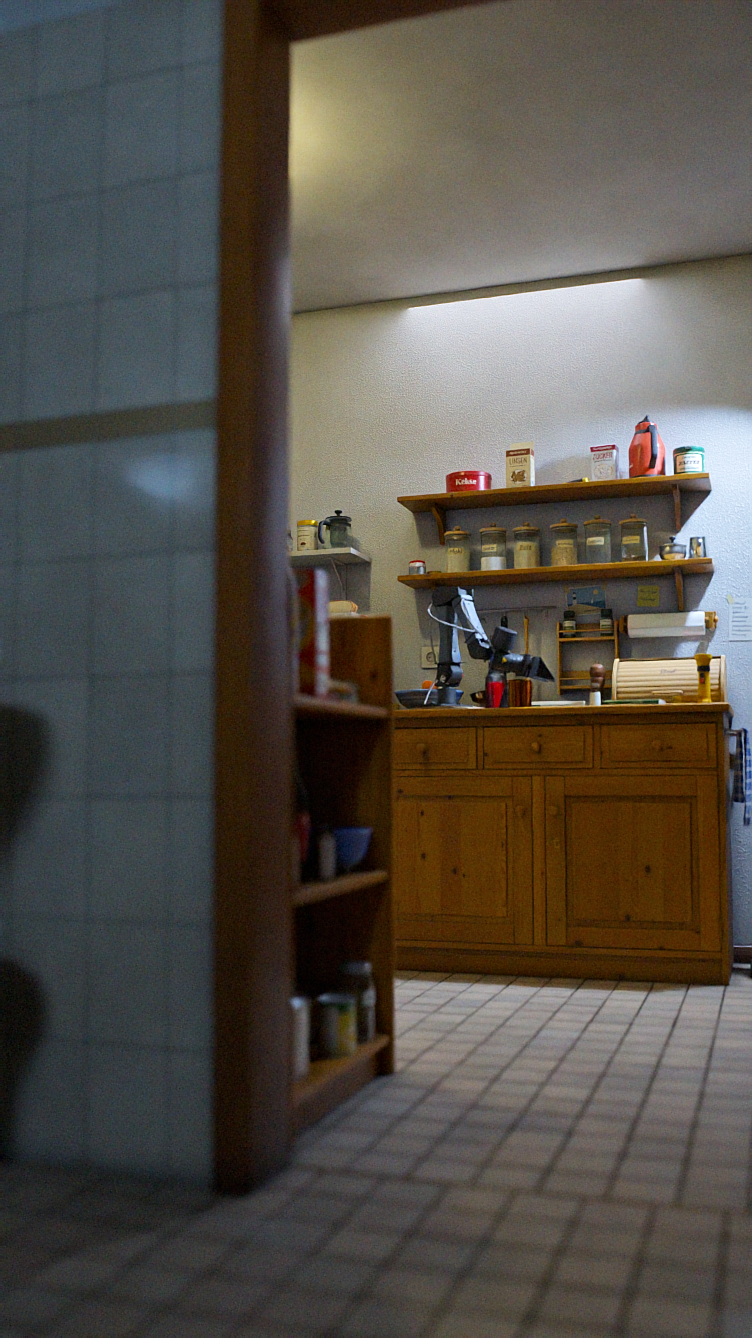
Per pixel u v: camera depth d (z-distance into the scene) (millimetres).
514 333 4369
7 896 1993
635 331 4223
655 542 4145
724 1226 1646
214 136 1976
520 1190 1806
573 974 3688
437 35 2868
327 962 2568
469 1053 2710
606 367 4248
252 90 1929
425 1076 2501
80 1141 1913
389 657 2577
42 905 1969
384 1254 1561
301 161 3481
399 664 4416
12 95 2122
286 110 2054
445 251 4102
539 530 4191
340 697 2341
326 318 4621
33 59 2114
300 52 2936
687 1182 1830
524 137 3348
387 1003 2518
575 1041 2822
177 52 2014
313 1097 2151
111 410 2000
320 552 4311
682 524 4119
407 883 3874
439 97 3143
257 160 1928
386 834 2547
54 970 1953
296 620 2104
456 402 4421
